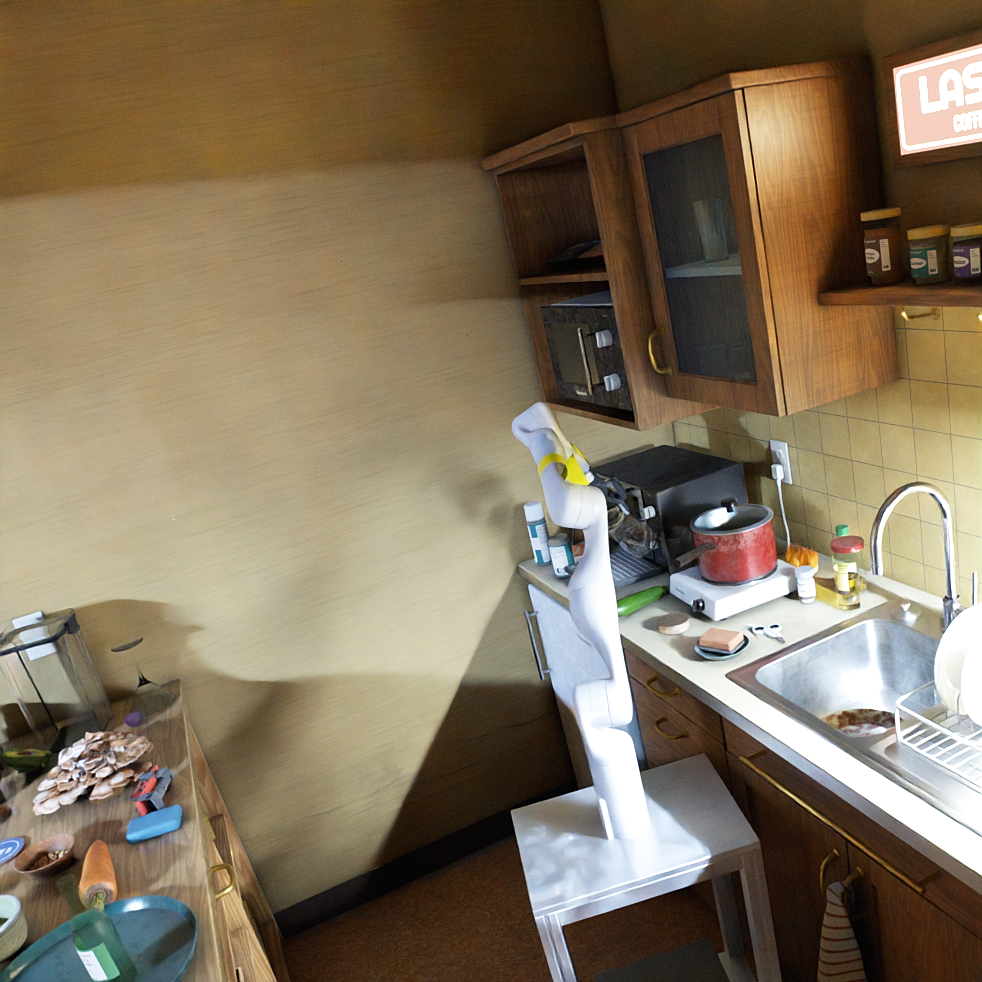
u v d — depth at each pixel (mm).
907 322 1895
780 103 1675
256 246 2273
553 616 2691
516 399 2695
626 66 2491
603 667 2448
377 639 2689
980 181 1623
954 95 1522
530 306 2618
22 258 2048
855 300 1732
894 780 1517
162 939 1453
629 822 1802
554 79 2499
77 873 1678
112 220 2112
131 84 2054
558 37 2473
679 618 2206
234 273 2266
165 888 1586
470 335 2583
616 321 2144
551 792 3102
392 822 2863
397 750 2809
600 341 2248
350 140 2306
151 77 2069
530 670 2950
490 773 2980
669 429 2955
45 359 2124
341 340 2428
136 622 2371
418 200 2423
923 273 1646
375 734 2762
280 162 2246
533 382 2705
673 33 2256
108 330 2170
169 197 2155
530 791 3068
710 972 2051
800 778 1752
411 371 2534
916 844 1408
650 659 2122
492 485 2730
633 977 2080
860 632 2055
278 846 2711
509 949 2582
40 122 1992
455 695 2851
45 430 2162
